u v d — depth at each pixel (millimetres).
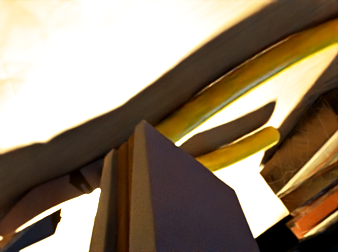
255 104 215
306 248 1931
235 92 170
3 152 132
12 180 147
